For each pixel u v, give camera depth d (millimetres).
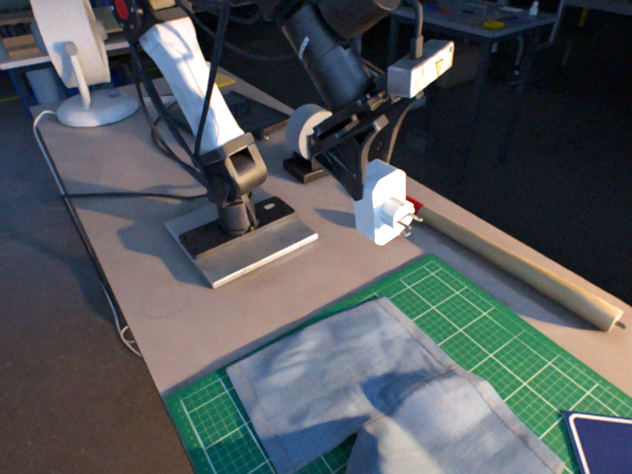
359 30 414
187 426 490
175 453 1182
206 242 718
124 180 922
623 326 566
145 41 597
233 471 451
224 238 725
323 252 725
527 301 629
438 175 2283
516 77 3405
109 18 2338
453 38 4310
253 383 527
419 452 454
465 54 3186
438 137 2627
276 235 744
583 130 2655
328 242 745
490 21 1777
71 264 1799
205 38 4529
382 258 710
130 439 1216
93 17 1060
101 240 764
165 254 730
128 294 659
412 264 692
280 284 668
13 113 3074
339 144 478
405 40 4295
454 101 3057
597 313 575
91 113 1131
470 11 1959
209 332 599
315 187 883
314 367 544
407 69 373
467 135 2041
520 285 655
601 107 2917
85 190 895
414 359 549
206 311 629
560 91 3156
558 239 1852
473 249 703
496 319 600
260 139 1040
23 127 2883
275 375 532
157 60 613
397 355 554
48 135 1105
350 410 496
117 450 1192
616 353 557
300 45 444
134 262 716
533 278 633
